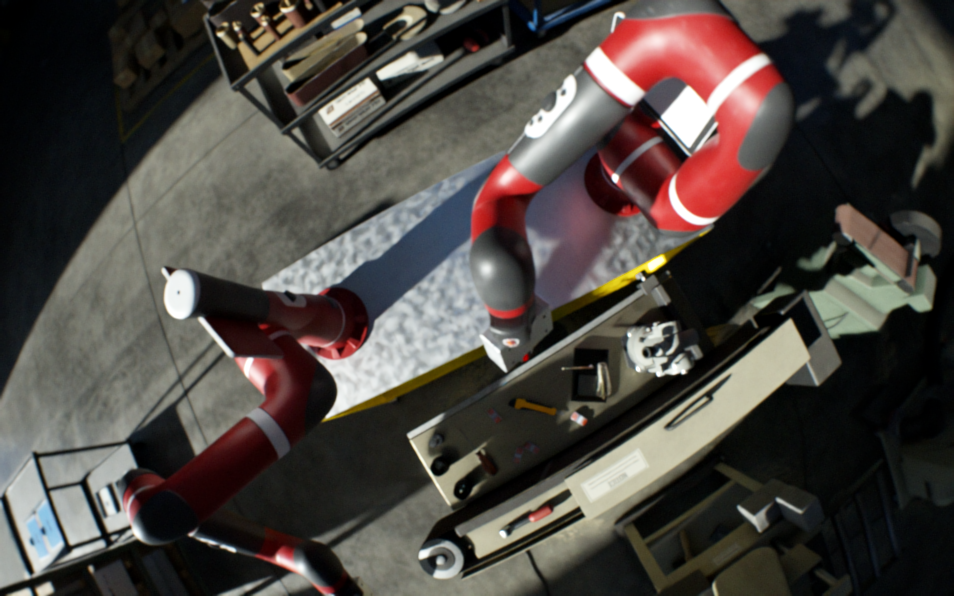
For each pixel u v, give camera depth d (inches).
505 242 22.35
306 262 48.12
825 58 67.72
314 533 76.40
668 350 30.52
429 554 35.92
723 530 53.45
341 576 33.01
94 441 89.88
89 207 99.51
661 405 34.54
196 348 85.36
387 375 45.07
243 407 81.73
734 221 69.38
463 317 44.38
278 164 86.52
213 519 29.39
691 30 13.90
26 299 103.67
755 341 33.56
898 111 62.64
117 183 97.58
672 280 40.10
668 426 32.18
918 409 52.88
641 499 67.31
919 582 49.30
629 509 67.47
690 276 70.01
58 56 123.99
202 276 24.02
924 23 60.34
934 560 49.03
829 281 46.52
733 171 17.31
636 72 16.98
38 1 156.45
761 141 14.43
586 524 68.46
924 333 57.97
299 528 77.02
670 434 32.66
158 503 21.54
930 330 54.17
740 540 40.97
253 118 89.69
